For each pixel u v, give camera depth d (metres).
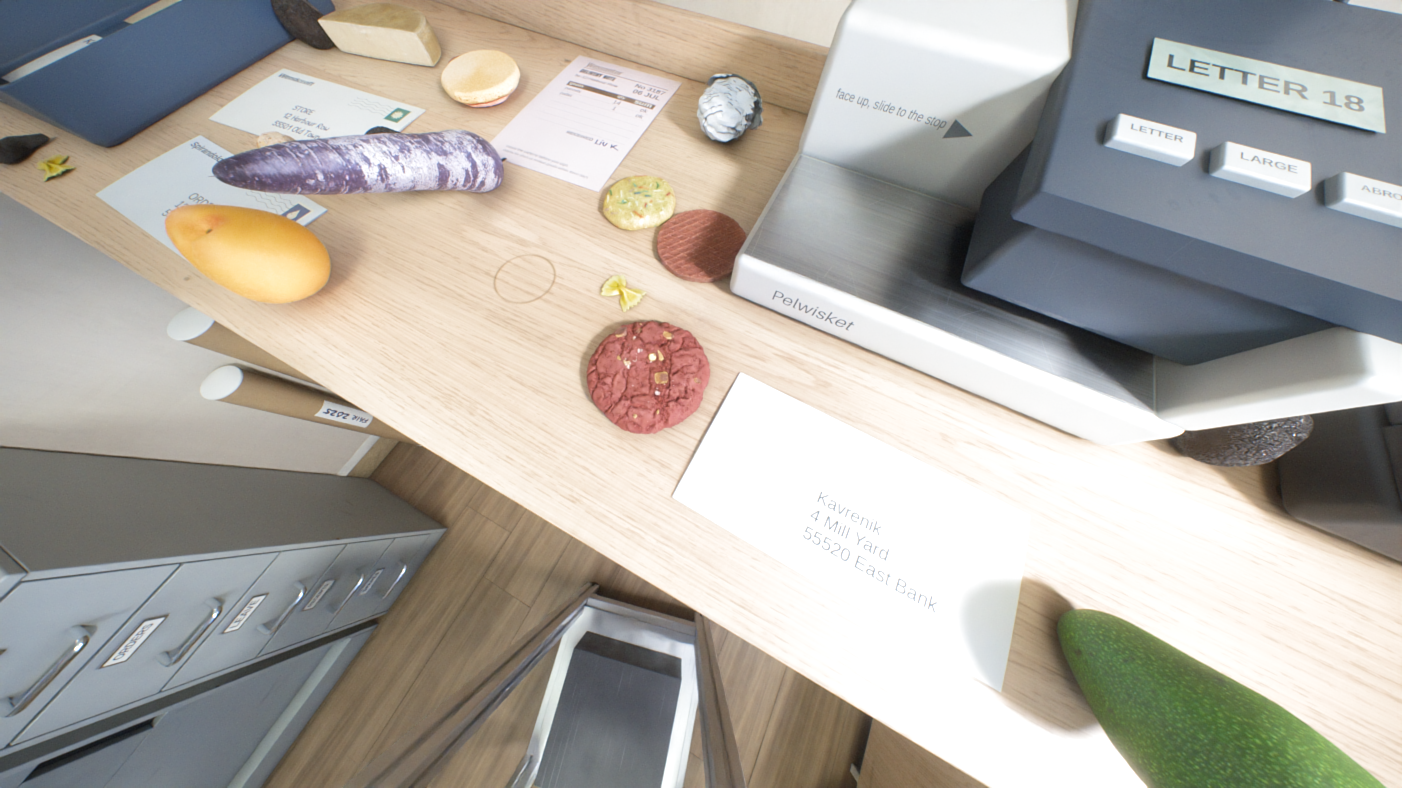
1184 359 0.173
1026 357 0.191
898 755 0.695
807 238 0.224
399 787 0.274
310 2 0.395
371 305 0.259
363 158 0.184
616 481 0.211
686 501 0.205
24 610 0.371
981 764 0.162
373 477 1.066
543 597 0.945
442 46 0.395
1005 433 0.223
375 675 0.878
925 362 0.220
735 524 0.200
